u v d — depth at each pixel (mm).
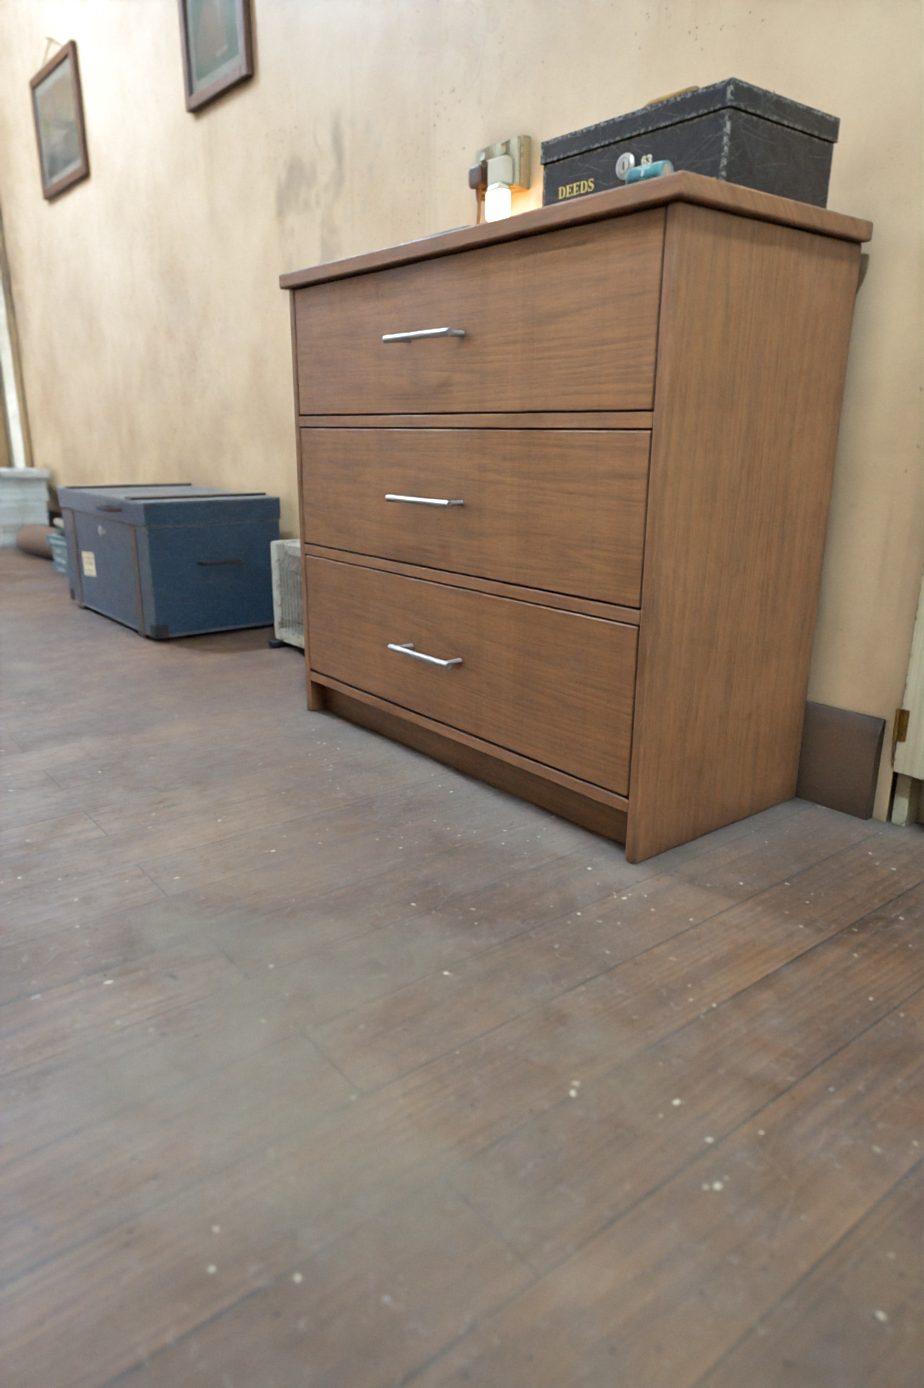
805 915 1064
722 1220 654
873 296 1211
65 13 3186
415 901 1087
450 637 1409
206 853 1206
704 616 1156
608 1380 544
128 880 1133
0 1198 669
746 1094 777
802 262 1118
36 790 1411
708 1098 771
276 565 2284
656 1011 885
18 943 994
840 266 1169
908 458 1210
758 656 1253
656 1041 842
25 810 1337
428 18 1782
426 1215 655
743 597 1200
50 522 4363
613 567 1124
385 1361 554
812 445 1220
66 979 930
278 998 901
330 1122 741
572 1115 751
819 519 1272
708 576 1142
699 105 1041
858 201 1206
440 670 1445
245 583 2492
